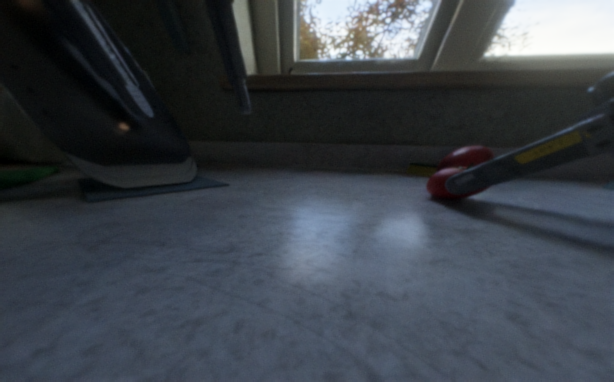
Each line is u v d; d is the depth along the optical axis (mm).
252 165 502
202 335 54
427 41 401
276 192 220
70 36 112
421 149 417
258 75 350
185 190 215
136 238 107
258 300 66
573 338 55
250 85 364
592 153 112
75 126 155
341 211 160
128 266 83
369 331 56
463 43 385
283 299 67
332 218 144
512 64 412
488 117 371
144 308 62
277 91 383
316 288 73
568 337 56
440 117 382
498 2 341
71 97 148
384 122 401
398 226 132
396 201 194
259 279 77
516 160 134
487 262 92
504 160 137
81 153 164
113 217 136
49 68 136
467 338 55
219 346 51
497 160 140
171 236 110
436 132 403
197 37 335
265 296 68
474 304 67
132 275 77
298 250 99
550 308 66
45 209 149
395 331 56
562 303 68
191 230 119
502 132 388
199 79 384
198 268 83
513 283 78
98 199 169
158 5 295
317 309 63
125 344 51
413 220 144
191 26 326
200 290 70
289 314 61
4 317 58
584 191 267
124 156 183
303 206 171
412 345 52
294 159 475
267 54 436
